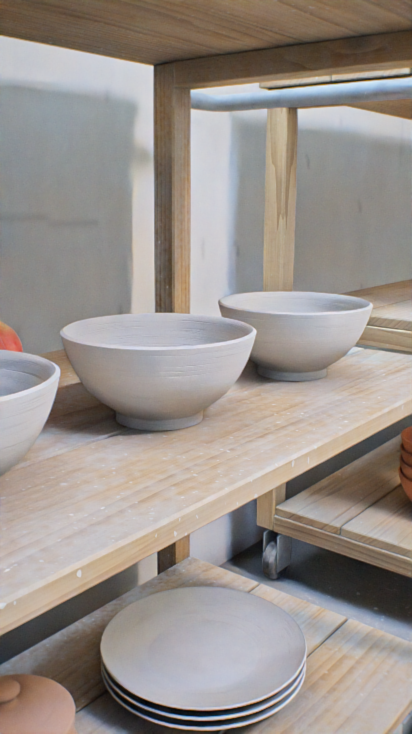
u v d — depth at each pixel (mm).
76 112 989
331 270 1606
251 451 537
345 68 819
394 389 713
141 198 1112
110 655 825
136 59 952
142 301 1148
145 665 826
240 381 739
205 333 663
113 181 1061
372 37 790
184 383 543
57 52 949
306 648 836
